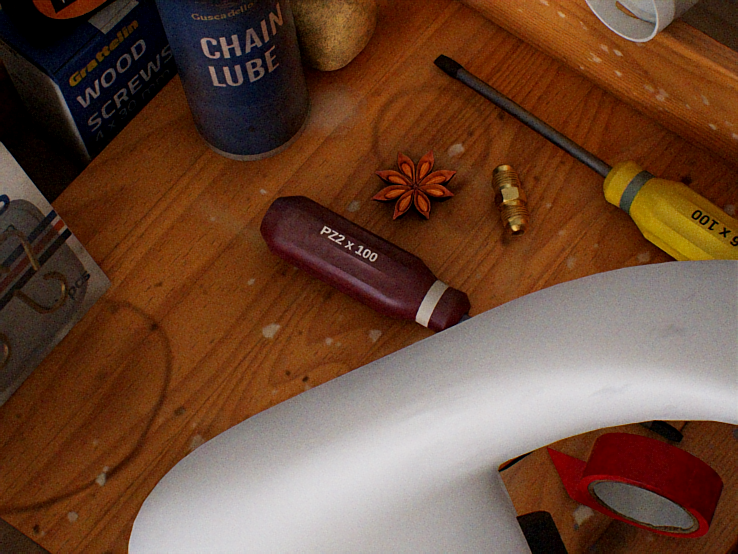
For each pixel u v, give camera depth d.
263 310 0.729
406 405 0.271
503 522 0.298
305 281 0.734
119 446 0.704
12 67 0.770
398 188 0.744
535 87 0.771
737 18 0.769
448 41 0.788
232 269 0.740
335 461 0.273
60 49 0.735
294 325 0.724
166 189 0.763
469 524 0.288
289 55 0.717
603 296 0.275
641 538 0.663
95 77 0.751
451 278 0.728
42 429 0.712
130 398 0.715
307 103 0.767
